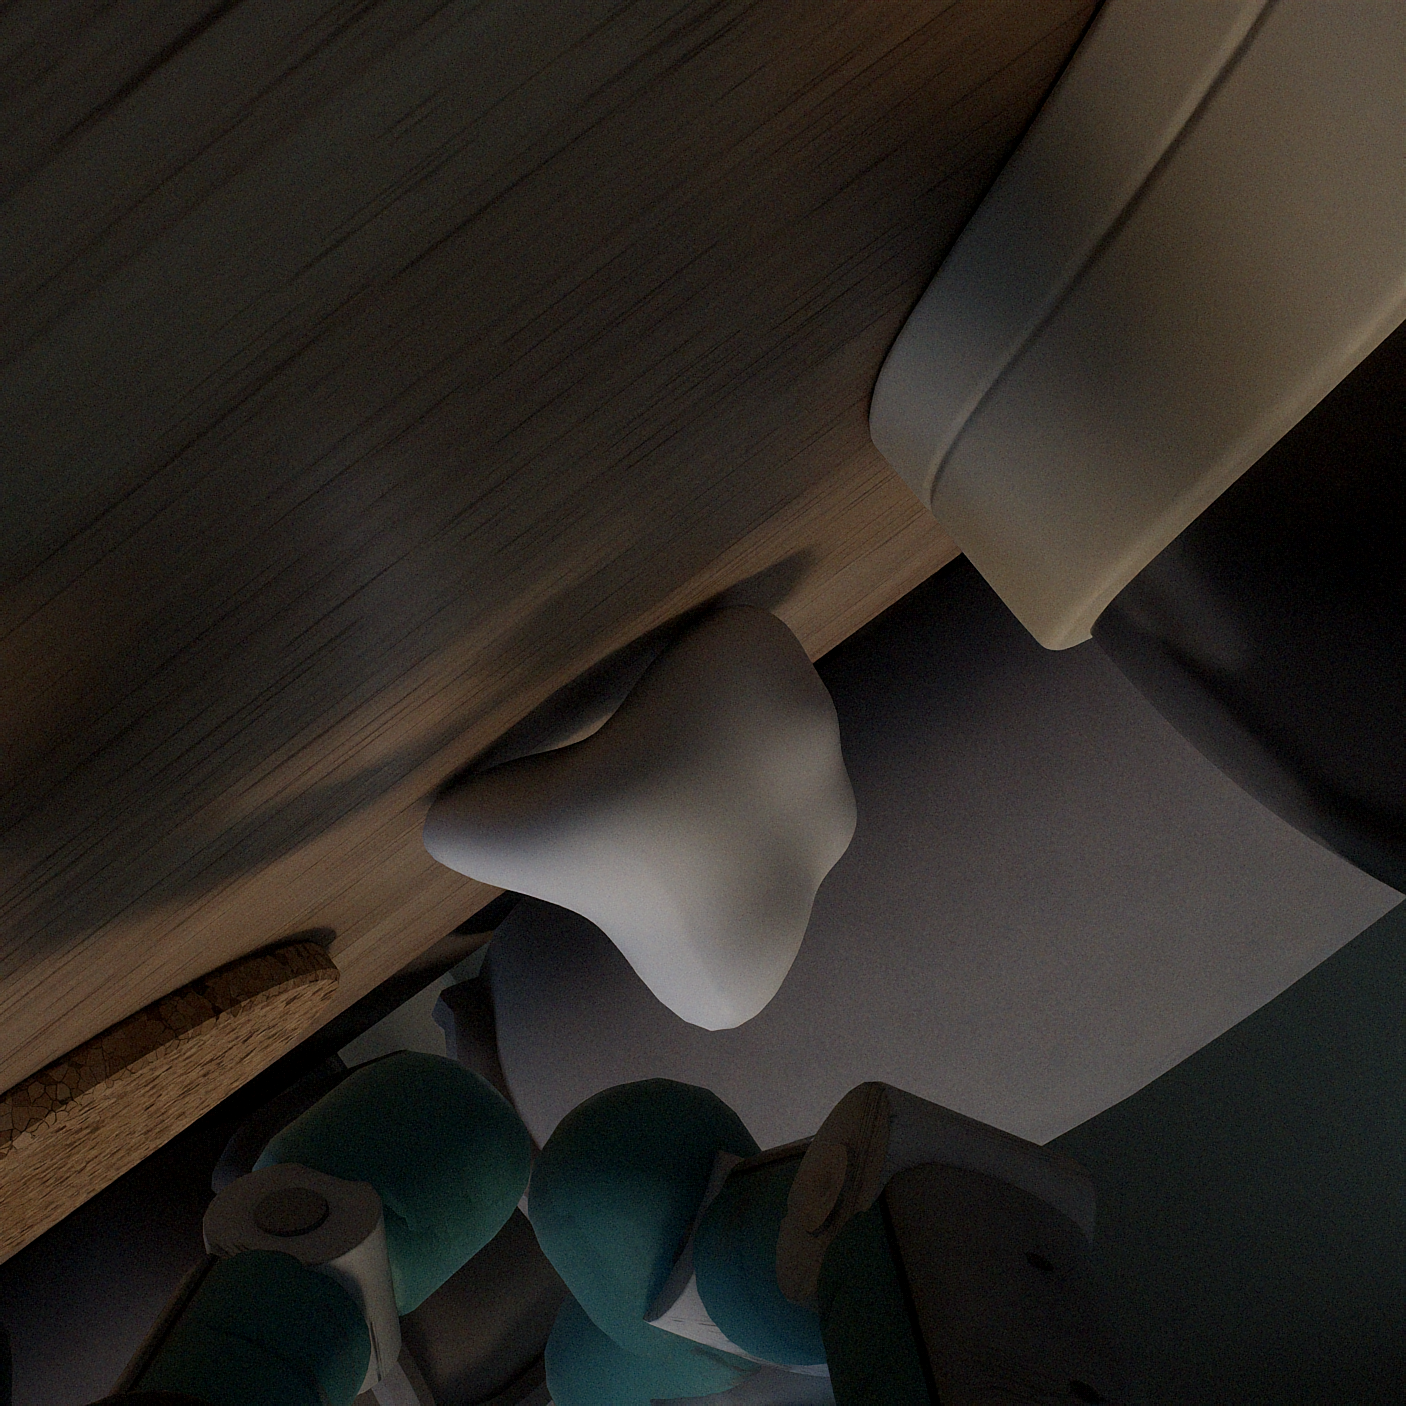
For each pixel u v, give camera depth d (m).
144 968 0.280
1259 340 0.190
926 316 0.228
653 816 0.286
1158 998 0.455
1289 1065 4.648
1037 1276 0.176
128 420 0.133
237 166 0.114
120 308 0.120
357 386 0.153
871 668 0.465
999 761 0.441
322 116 0.115
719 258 0.178
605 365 0.184
